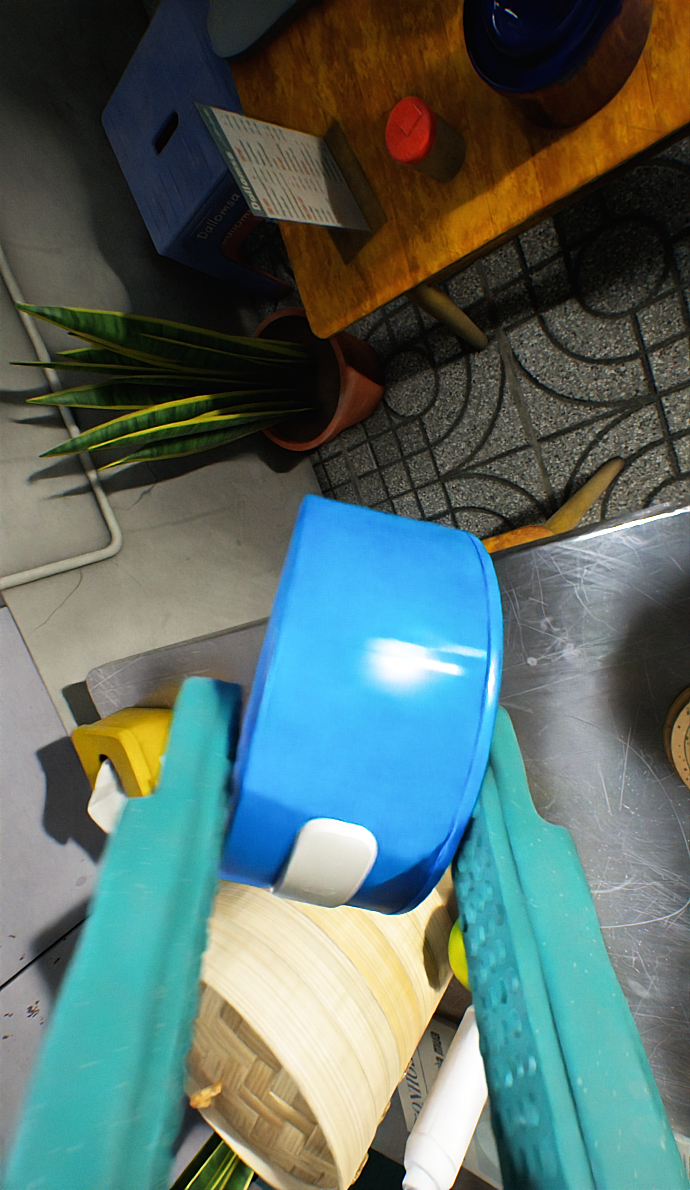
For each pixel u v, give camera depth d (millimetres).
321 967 371
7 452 793
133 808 81
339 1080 338
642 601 291
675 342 839
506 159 463
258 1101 357
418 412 1109
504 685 355
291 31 528
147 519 944
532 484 1028
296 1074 325
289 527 1205
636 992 374
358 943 392
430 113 422
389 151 445
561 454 982
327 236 575
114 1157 54
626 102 409
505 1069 73
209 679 103
